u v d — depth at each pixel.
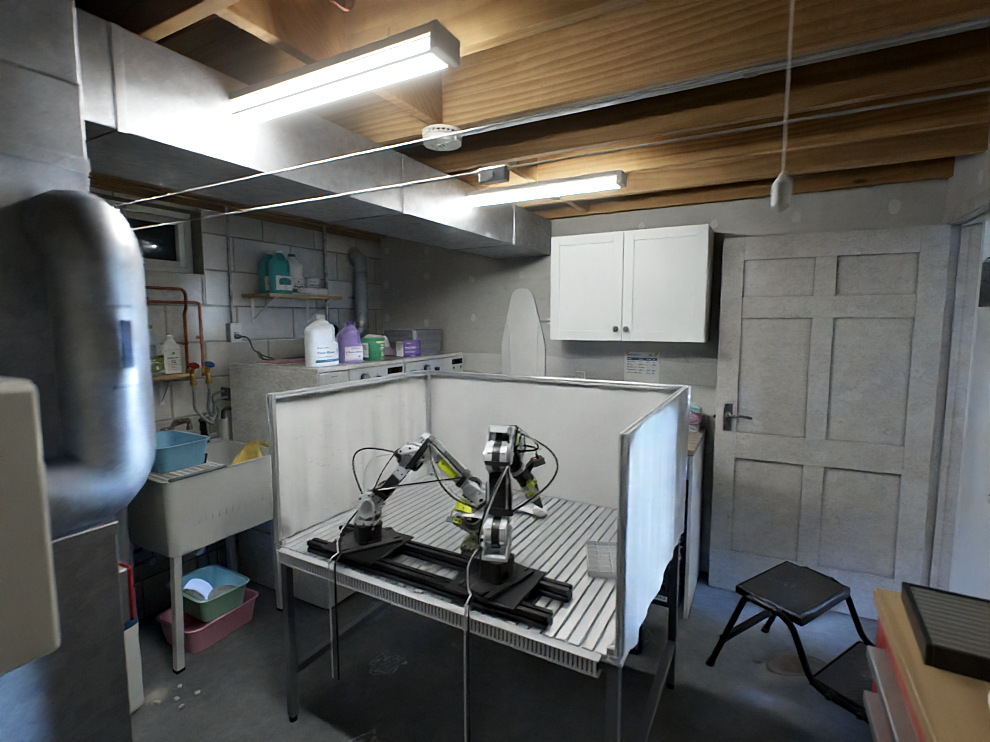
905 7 1.112
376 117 1.844
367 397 2.256
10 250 0.769
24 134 0.777
